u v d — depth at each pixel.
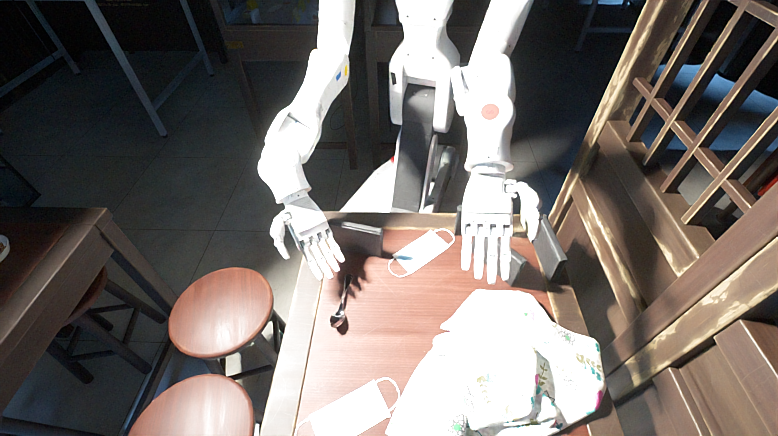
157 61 3.227
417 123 1.214
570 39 3.523
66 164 2.256
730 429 0.536
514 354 0.663
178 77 2.566
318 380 0.676
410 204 1.331
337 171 2.202
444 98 1.115
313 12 1.785
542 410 0.611
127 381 1.377
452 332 0.695
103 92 2.858
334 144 2.093
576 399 0.643
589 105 2.704
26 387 1.364
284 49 1.692
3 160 1.872
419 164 1.265
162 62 3.213
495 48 0.861
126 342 1.307
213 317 1.066
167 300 1.250
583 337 0.722
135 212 1.975
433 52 1.028
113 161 2.274
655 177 0.709
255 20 1.667
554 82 2.944
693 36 0.625
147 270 1.149
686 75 3.017
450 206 1.470
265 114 2.635
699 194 2.056
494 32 0.855
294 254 1.780
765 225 0.467
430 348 0.716
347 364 0.695
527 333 0.689
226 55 3.306
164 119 2.595
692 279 0.583
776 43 0.479
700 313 0.566
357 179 2.152
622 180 0.783
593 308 0.923
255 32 1.640
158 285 1.203
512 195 0.570
